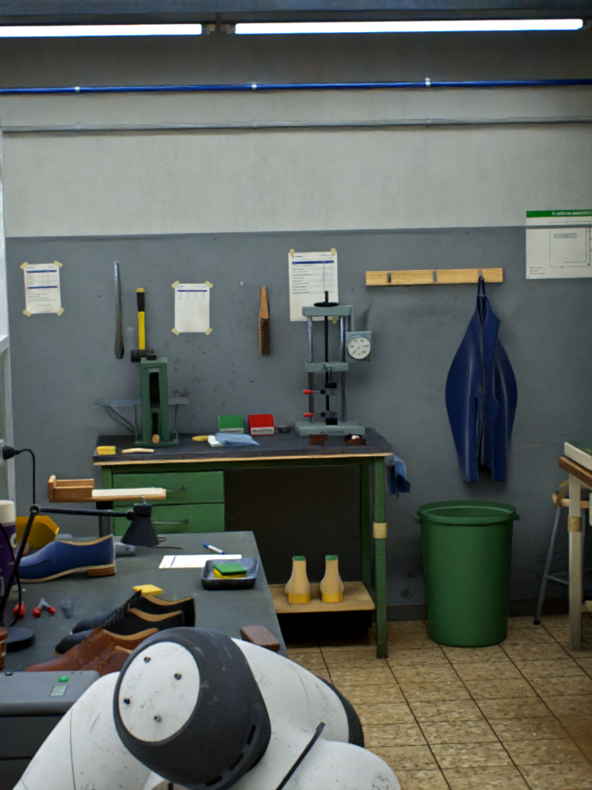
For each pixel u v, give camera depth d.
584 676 6.524
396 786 1.120
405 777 5.414
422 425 7.381
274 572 7.398
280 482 7.358
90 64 7.105
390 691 6.377
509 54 7.240
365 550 7.318
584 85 7.280
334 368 7.162
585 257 7.356
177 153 7.173
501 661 6.763
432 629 7.067
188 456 6.668
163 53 7.124
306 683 1.190
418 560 7.444
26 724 2.723
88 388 7.248
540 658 6.795
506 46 7.235
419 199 7.275
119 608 3.660
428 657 6.846
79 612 3.956
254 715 1.109
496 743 5.736
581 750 5.641
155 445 6.855
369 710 6.142
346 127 7.218
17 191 7.137
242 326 7.273
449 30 7.209
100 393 7.255
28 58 7.082
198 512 6.726
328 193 7.242
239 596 4.085
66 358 7.227
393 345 7.334
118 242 7.193
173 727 1.102
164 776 1.127
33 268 7.175
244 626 3.608
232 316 7.265
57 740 1.223
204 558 4.536
